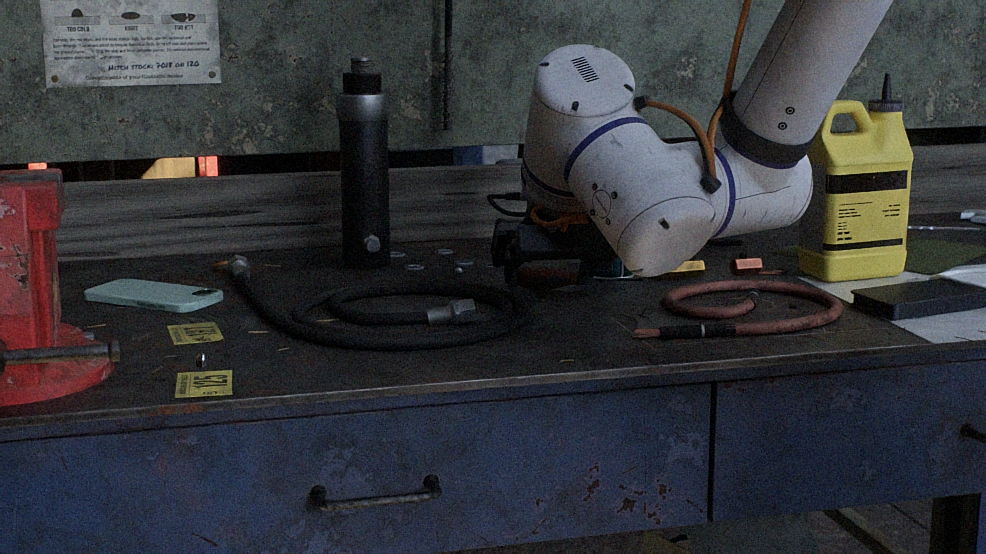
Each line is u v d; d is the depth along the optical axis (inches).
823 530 120.58
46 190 44.47
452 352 53.79
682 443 55.55
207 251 71.65
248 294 61.68
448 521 53.79
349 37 71.87
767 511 57.23
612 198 51.48
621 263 65.30
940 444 58.60
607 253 56.86
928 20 79.78
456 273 66.14
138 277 66.58
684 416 55.31
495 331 55.41
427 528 53.64
